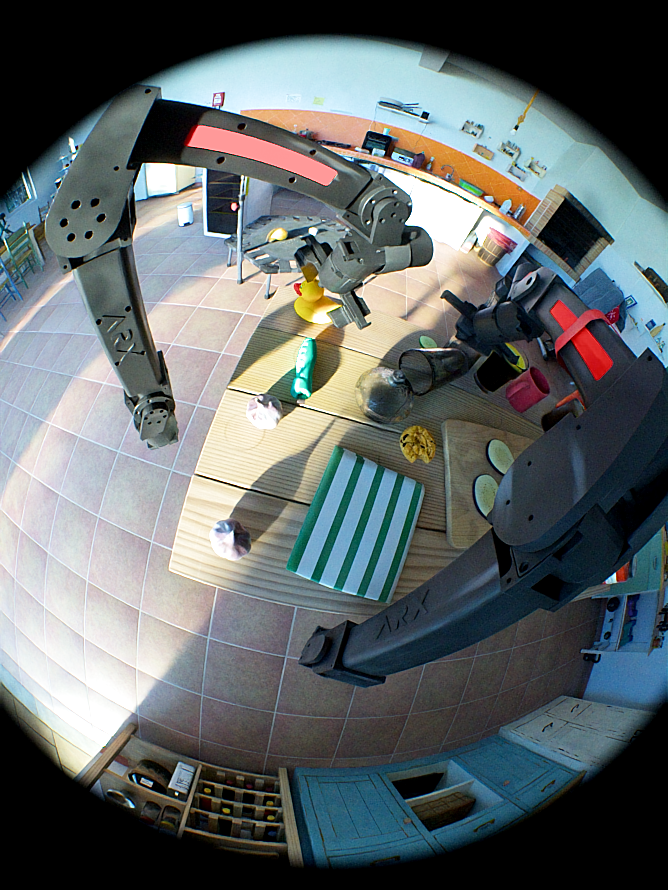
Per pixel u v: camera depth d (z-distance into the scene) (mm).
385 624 188
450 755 766
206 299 1574
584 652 1149
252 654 965
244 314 1580
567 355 128
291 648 1014
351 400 484
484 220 2617
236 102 1082
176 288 1570
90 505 998
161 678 790
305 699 918
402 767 718
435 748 838
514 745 659
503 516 117
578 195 1084
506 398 562
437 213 2331
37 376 1087
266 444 425
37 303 1255
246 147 86
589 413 81
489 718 949
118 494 1065
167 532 1075
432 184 2042
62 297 1345
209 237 1878
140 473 1130
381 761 780
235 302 1605
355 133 1737
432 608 151
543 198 1559
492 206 1975
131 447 1157
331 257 280
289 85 905
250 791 445
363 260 245
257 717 825
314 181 135
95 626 779
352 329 548
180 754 578
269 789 504
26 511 824
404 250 245
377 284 1965
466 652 1131
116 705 606
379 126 1562
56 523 892
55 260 1500
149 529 1056
